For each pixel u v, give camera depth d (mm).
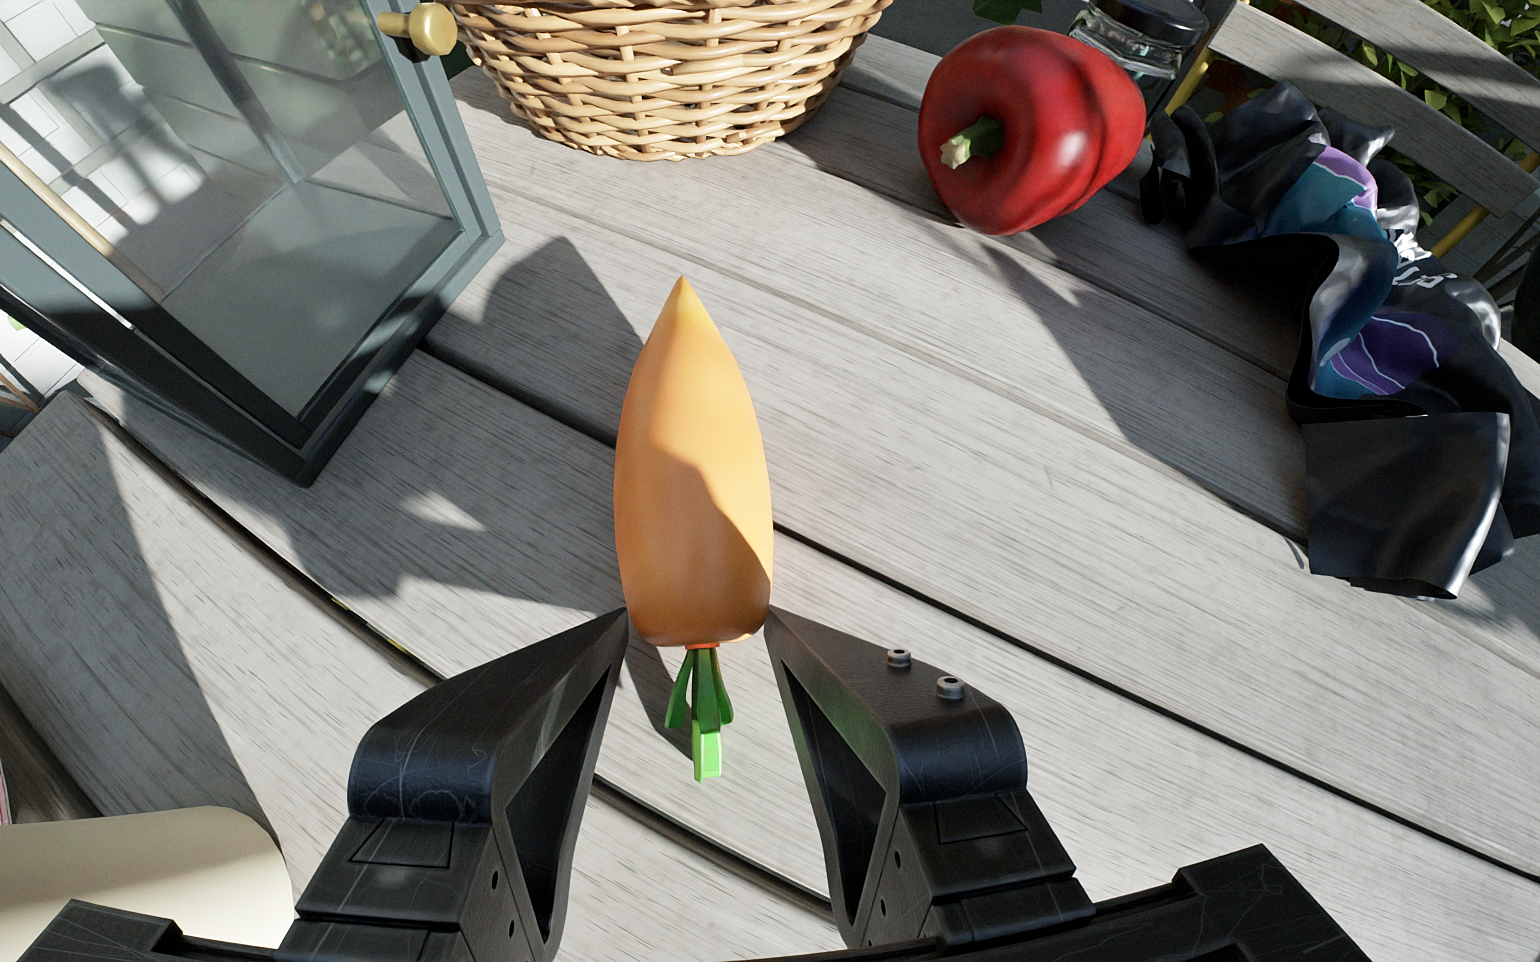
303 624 136
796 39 185
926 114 206
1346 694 144
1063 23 957
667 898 115
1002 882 53
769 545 128
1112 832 125
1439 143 422
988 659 146
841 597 152
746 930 113
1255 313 226
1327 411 171
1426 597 149
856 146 254
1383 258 161
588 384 179
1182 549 165
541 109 214
